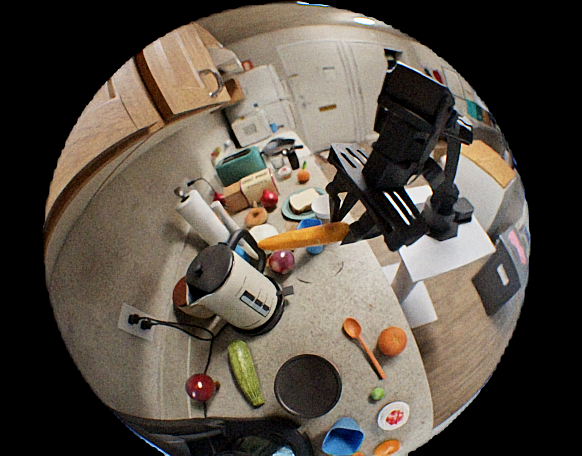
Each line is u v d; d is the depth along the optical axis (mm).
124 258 343
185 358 402
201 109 350
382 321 341
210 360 396
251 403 280
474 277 878
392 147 120
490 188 635
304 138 2785
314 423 242
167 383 297
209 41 505
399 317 332
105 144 81
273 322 401
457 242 439
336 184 204
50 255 52
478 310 763
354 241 197
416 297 1062
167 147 617
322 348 349
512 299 534
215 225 621
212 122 1253
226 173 807
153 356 319
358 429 158
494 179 558
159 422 136
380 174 141
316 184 751
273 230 545
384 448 125
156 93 158
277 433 215
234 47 1410
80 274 198
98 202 278
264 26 1002
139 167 445
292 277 493
